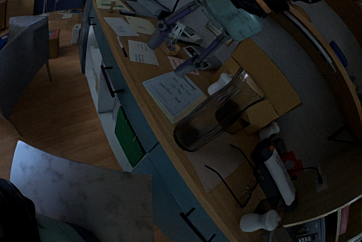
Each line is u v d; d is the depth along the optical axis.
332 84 0.308
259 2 0.051
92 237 0.144
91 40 0.886
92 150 0.889
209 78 0.586
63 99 0.922
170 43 0.542
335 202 0.177
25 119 0.592
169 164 0.347
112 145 0.927
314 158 0.487
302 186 0.444
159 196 0.480
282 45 0.497
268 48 0.558
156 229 0.791
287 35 0.456
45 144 0.658
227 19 0.073
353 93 0.155
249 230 0.225
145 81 0.361
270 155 0.390
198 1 0.076
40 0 0.759
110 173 0.265
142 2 0.737
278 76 0.345
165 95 0.372
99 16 0.463
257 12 0.059
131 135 0.730
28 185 0.122
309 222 0.258
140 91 0.336
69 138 0.816
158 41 0.133
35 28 0.348
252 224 0.226
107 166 0.894
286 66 0.521
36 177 0.148
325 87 0.387
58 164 0.201
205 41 0.807
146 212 0.255
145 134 0.394
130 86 0.353
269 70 0.362
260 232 0.265
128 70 0.353
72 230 0.073
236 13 0.066
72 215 0.161
